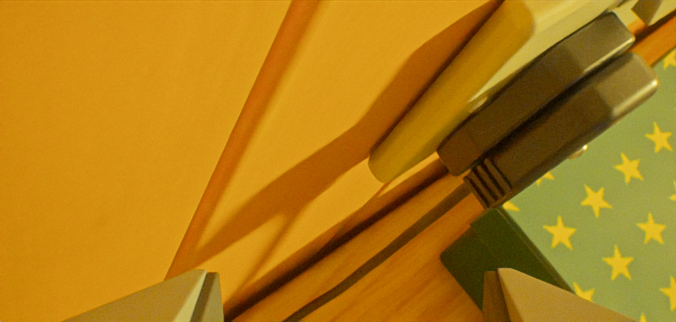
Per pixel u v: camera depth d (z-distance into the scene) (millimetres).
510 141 217
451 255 425
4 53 66
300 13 111
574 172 382
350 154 227
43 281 134
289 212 248
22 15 63
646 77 208
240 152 152
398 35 146
